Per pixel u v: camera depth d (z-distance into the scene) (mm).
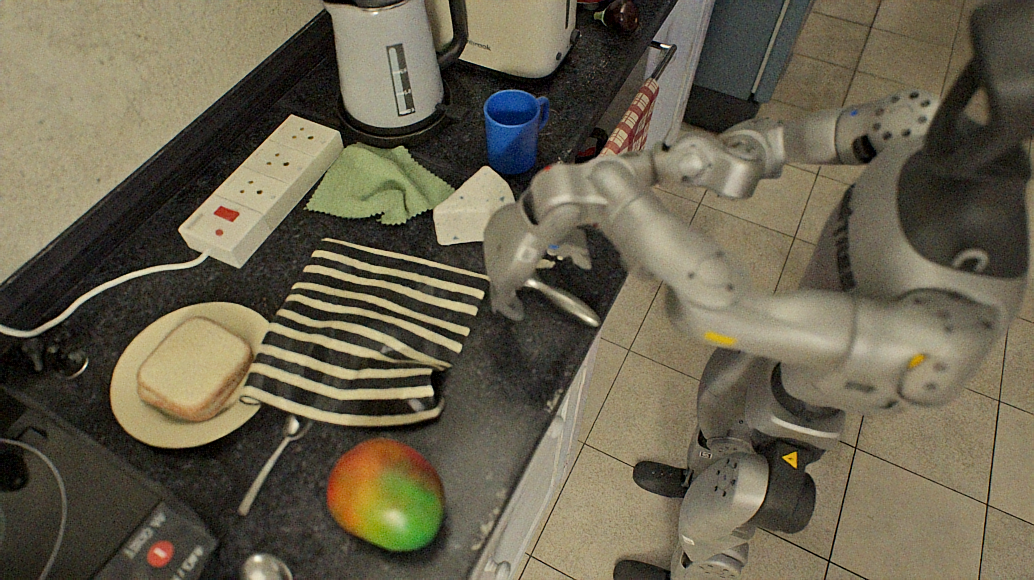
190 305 857
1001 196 548
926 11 2700
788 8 1859
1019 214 561
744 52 2012
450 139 1033
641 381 1757
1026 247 567
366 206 932
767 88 2064
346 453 680
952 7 2716
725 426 1224
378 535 643
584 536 1533
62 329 836
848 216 668
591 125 1064
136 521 643
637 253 588
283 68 1061
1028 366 1790
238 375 777
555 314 852
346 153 1003
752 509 887
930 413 1711
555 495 1586
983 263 551
